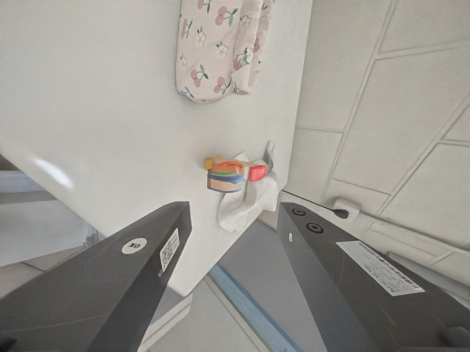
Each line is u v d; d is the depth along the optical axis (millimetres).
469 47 276
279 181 546
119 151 145
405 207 473
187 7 131
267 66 271
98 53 114
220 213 307
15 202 458
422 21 294
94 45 111
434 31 291
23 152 104
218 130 234
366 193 531
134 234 63
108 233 165
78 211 139
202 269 343
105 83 122
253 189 289
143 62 136
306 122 546
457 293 455
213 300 1752
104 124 130
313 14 391
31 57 94
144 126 154
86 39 107
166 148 180
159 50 142
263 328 978
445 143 354
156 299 56
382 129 415
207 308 1695
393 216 510
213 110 213
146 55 136
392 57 342
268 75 282
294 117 447
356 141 471
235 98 238
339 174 563
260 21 111
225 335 1497
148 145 163
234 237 415
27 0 87
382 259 52
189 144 202
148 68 140
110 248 55
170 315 1214
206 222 292
